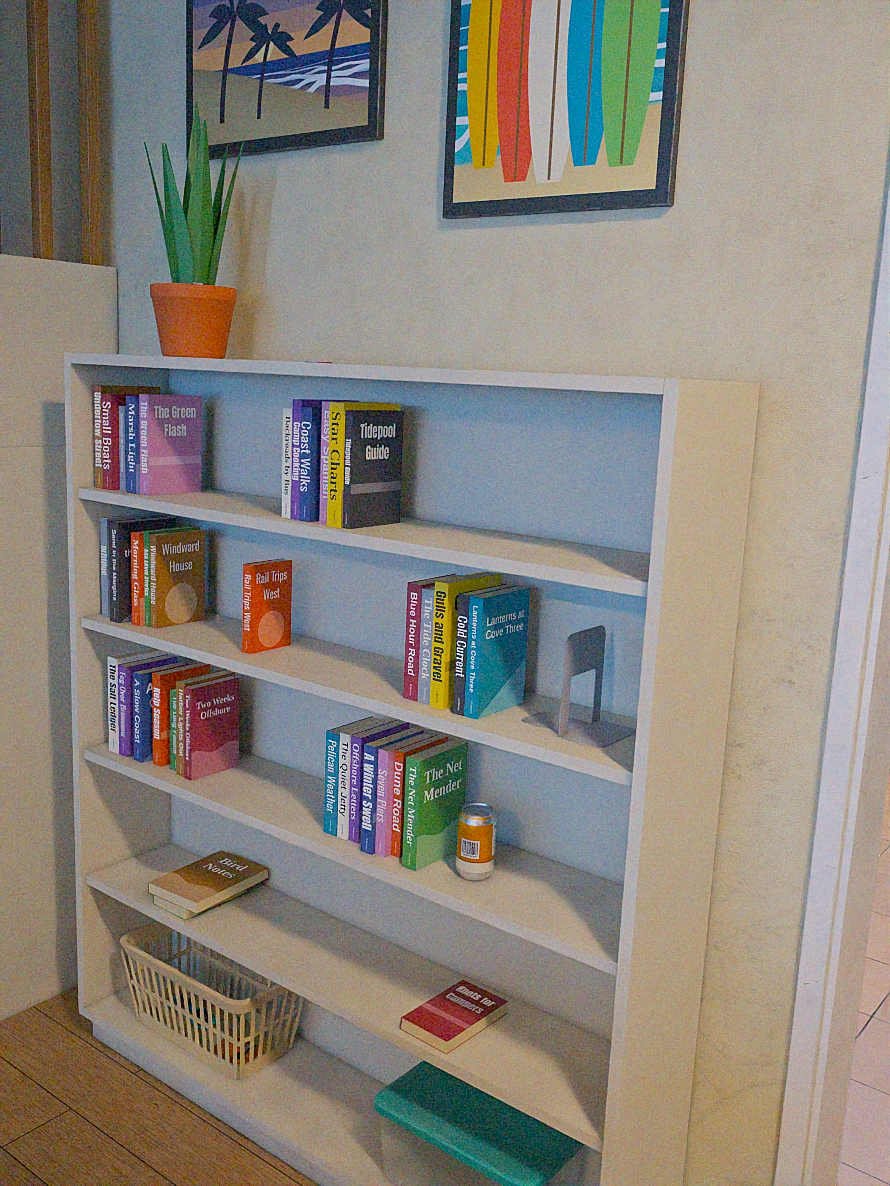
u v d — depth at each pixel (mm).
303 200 2222
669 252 1757
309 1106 2269
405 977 2155
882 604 1624
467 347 2021
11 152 2812
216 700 2324
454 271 2017
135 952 2452
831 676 1683
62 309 2509
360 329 2173
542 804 2005
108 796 2539
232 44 2258
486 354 1997
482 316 1992
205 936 2276
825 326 1623
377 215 2110
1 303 2393
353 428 1897
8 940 2648
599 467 1845
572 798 1963
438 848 1978
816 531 1669
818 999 1747
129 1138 2286
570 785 1962
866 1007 2895
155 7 2416
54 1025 2659
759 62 1633
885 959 3144
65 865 2744
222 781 2308
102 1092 2425
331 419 1916
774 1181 1851
